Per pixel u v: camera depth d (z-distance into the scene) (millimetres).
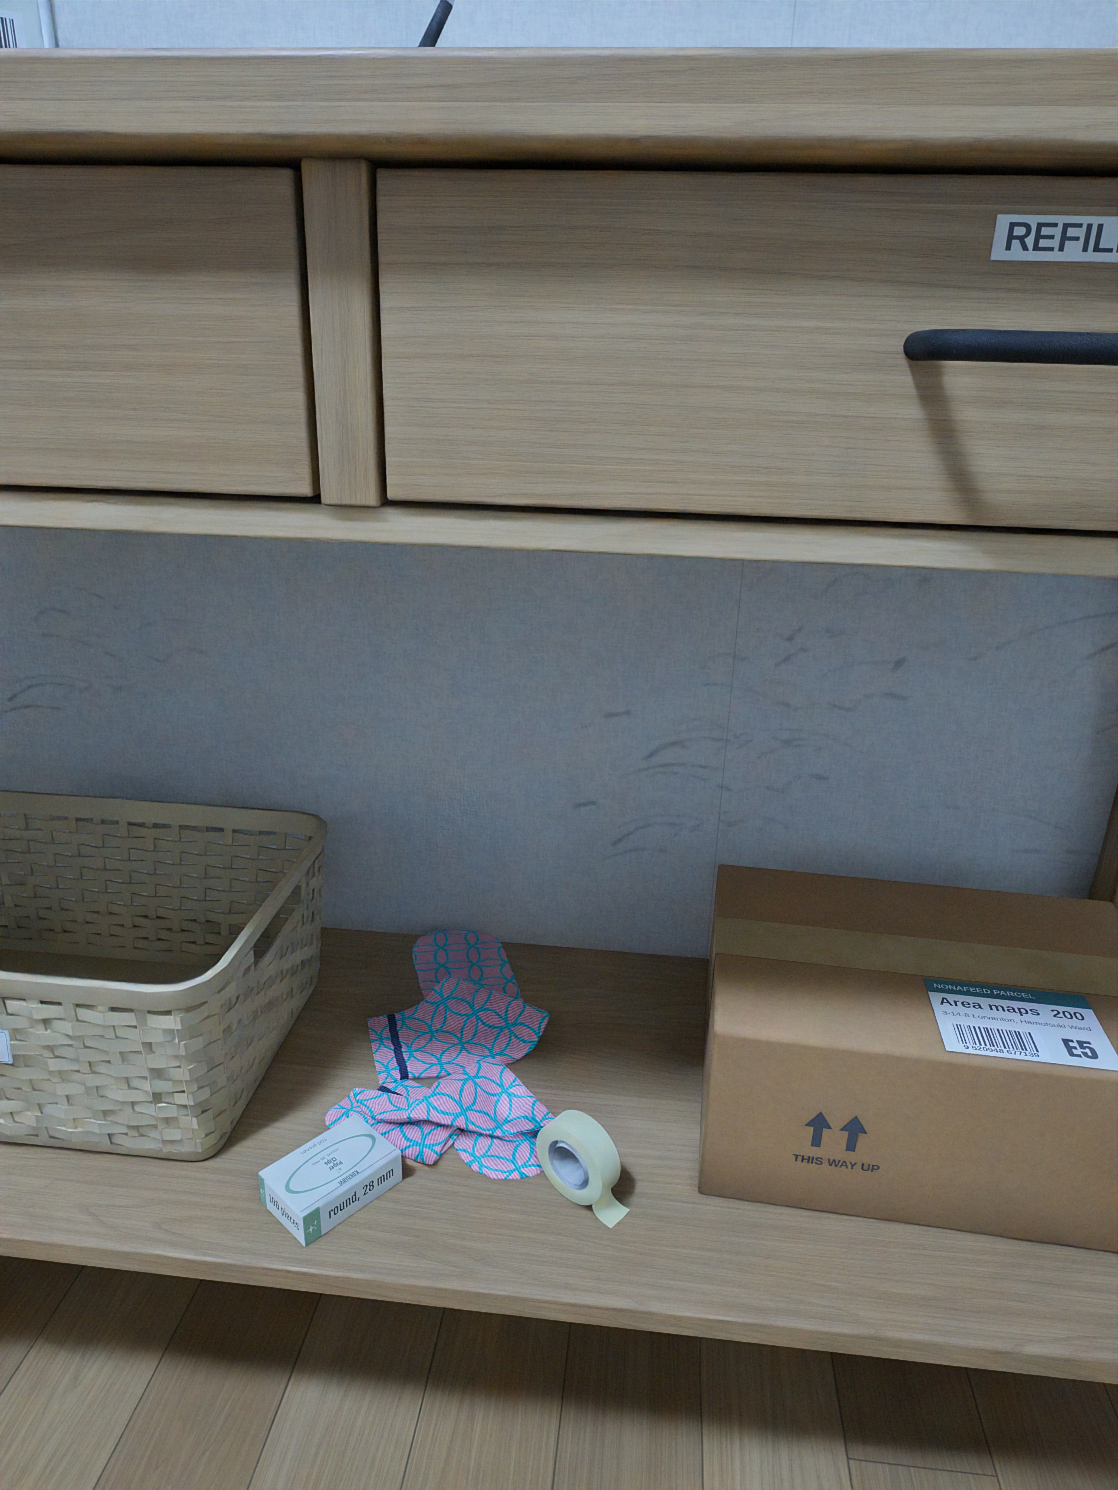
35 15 439
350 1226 617
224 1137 670
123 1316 778
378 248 362
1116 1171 590
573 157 342
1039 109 306
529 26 679
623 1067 763
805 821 869
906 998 635
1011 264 342
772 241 347
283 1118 702
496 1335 772
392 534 403
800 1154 622
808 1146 619
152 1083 627
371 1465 679
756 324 357
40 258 375
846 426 366
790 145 318
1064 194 333
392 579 830
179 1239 604
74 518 415
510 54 316
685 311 358
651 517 392
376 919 953
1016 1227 616
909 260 344
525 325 365
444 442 384
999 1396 736
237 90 327
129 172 361
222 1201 632
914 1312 571
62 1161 659
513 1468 680
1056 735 818
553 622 829
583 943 938
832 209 341
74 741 918
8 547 856
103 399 392
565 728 862
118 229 368
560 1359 755
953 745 830
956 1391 739
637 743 860
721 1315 566
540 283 360
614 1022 814
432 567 823
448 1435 699
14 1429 695
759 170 355
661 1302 573
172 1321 776
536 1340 769
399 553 821
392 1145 647
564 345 366
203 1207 627
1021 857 860
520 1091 710
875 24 657
